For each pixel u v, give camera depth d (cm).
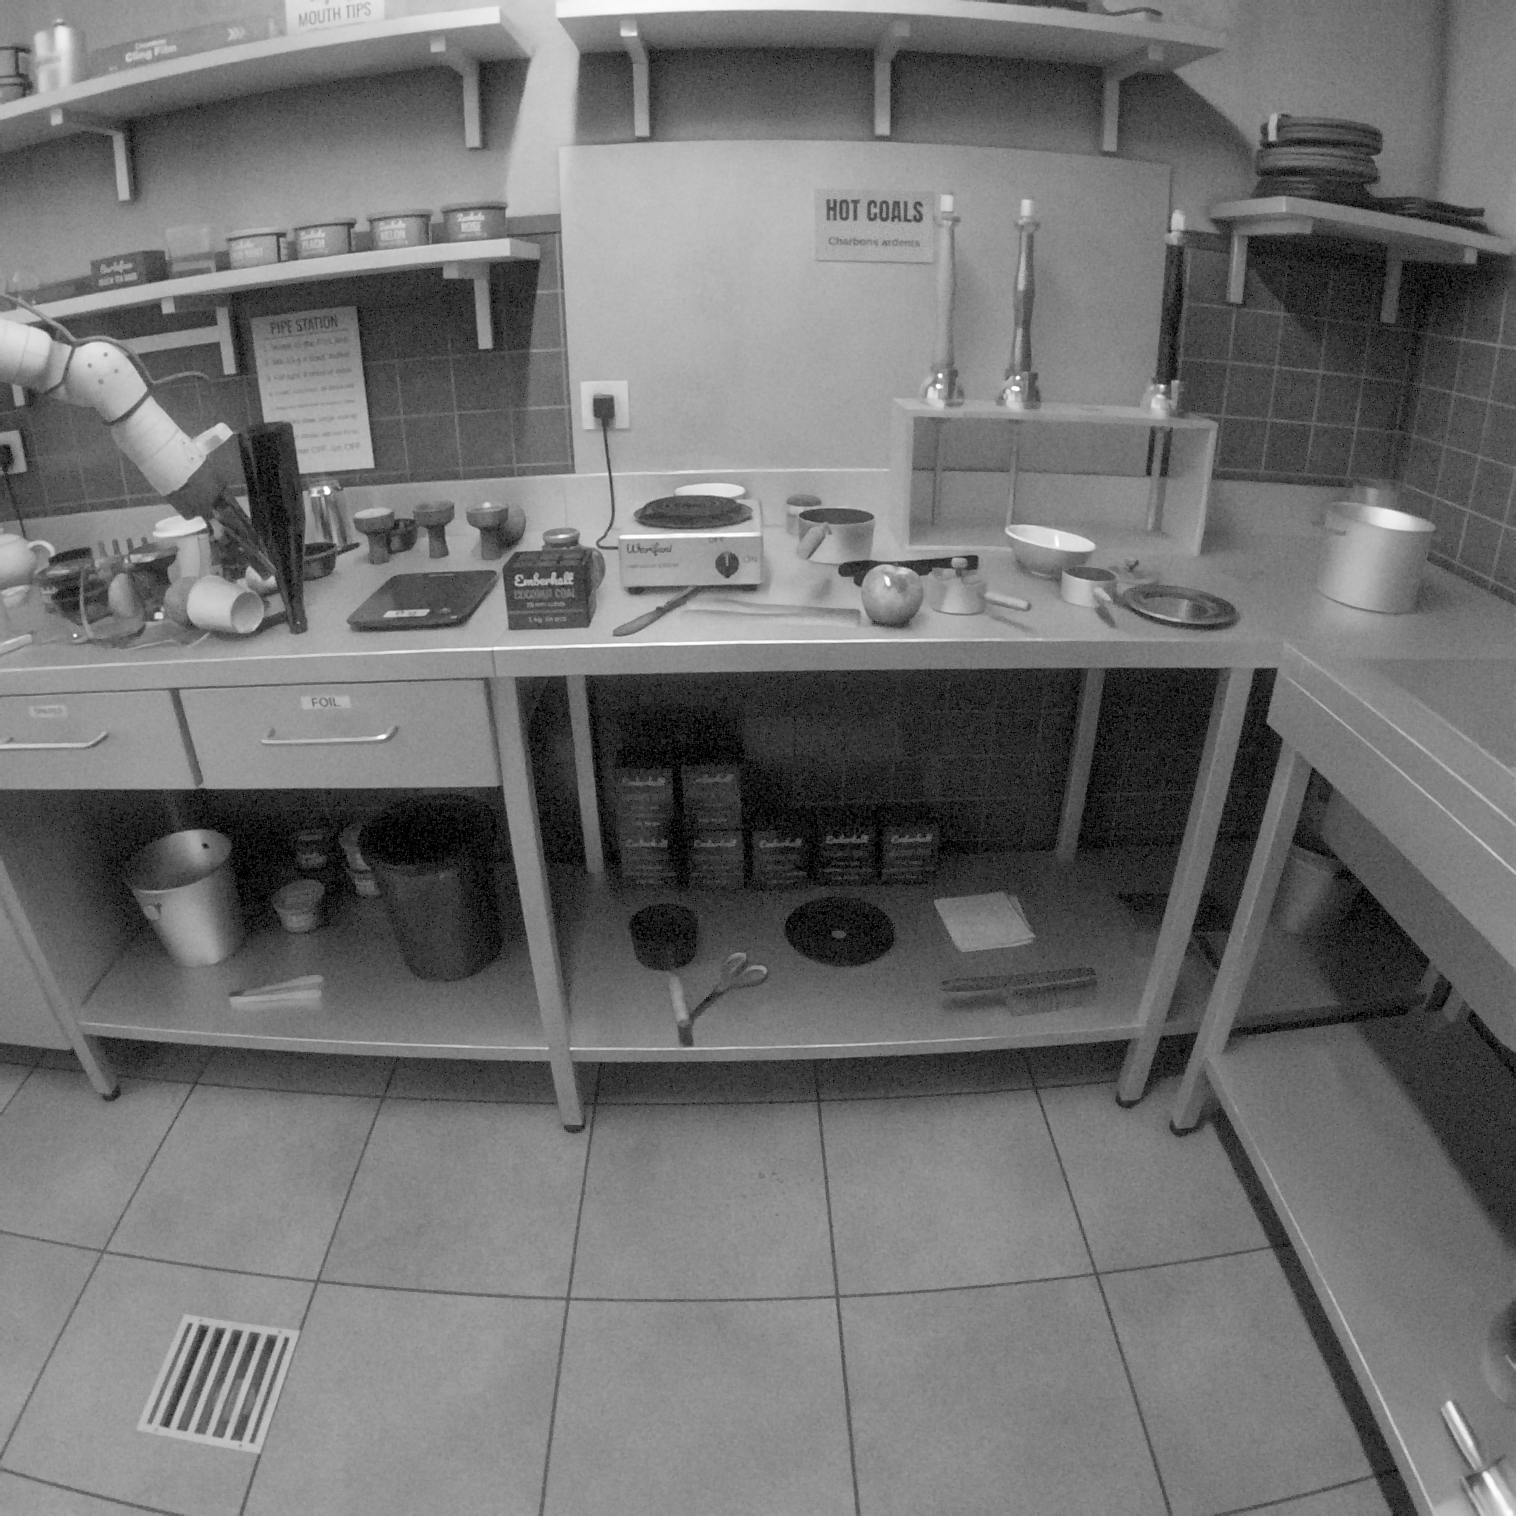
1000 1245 135.4
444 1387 113.6
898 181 143.3
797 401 159.7
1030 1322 122.8
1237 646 117.5
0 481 159.3
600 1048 149.5
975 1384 114.6
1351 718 102.1
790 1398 114.0
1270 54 132.4
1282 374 158.1
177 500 105.4
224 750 121.6
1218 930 172.4
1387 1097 131.1
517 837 130.2
